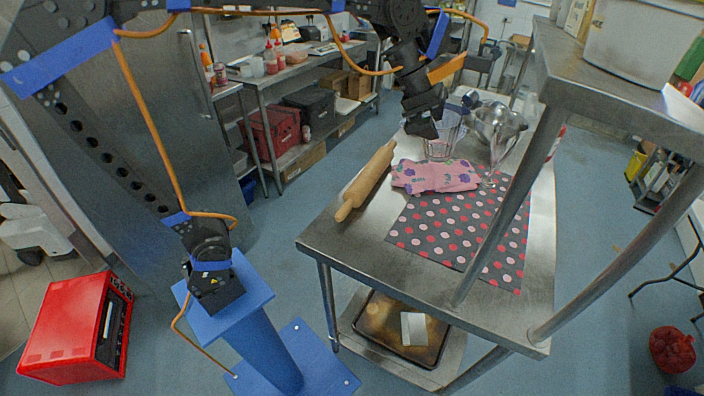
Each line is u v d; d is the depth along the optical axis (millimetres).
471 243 658
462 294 497
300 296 1494
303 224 1896
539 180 864
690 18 182
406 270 600
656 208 1991
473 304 540
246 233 1618
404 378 1008
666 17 191
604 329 1322
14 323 1133
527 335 486
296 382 1045
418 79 440
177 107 970
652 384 1044
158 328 1292
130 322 1293
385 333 1134
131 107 810
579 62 285
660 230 248
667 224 240
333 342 1153
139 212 969
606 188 2320
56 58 176
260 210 1985
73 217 1230
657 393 1005
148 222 1019
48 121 576
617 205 2139
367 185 742
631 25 220
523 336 487
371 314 1197
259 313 628
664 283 1515
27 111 512
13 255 1493
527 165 297
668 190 1956
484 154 968
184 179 1116
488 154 969
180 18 830
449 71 423
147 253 1054
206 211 465
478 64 392
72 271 1479
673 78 2325
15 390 897
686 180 212
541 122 266
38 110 539
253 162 2025
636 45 227
